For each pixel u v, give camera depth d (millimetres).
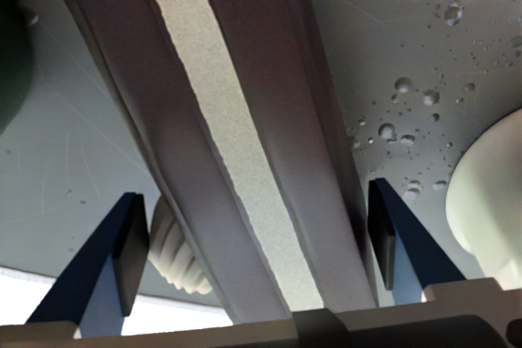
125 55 107
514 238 177
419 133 198
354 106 186
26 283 1298
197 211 130
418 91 189
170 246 149
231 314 150
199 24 107
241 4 107
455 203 212
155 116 114
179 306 217
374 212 168
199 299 218
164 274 155
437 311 97
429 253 138
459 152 206
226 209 131
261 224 136
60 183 177
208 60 111
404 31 176
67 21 151
